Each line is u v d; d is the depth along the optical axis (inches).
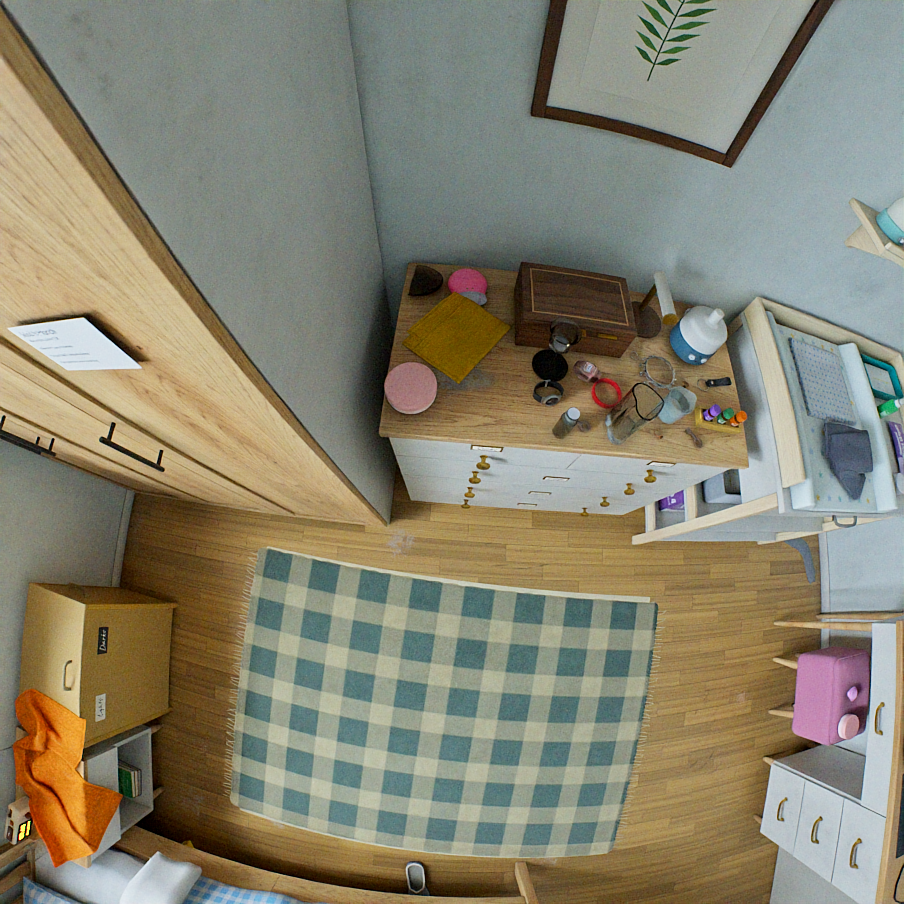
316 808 48.48
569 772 52.25
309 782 49.99
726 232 28.64
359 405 36.49
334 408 28.59
